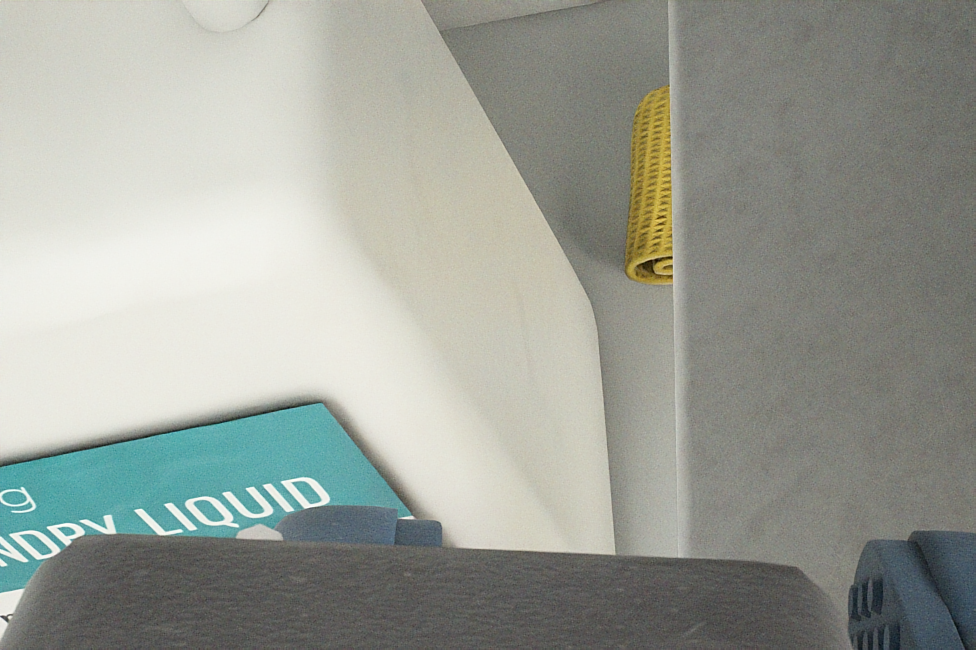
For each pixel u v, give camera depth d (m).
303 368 0.542
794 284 0.343
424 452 0.578
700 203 0.354
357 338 0.536
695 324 0.345
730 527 0.329
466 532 0.613
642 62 0.798
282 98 0.516
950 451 0.324
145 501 0.584
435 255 0.577
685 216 0.354
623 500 0.725
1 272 0.517
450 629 0.091
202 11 0.522
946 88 0.351
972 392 0.327
